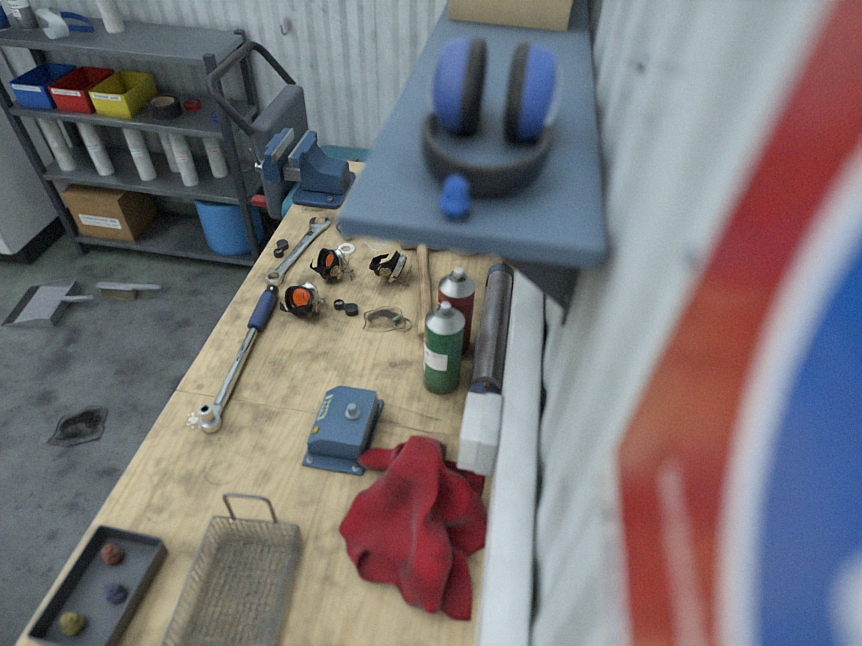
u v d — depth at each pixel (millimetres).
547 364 769
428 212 470
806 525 135
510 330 907
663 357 260
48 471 1845
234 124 2101
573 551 420
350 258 1280
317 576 784
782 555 143
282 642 724
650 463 257
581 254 448
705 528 190
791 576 138
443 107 527
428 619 749
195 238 2582
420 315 1125
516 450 705
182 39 1984
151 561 757
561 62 716
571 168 529
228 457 911
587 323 525
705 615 181
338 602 761
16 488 1800
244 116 2149
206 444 926
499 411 759
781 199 170
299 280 1221
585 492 441
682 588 202
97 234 2556
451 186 445
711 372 203
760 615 149
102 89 2120
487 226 459
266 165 1411
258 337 1099
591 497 418
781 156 174
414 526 782
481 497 876
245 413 972
